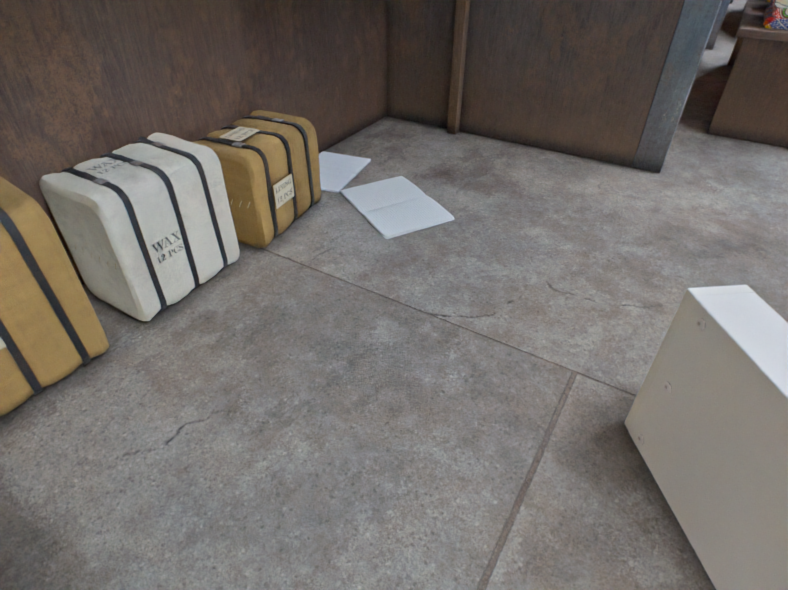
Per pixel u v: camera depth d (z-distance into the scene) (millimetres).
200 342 1143
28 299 911
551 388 1025
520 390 1022
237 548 775
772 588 617
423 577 739
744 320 689
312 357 1102
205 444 926
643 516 809
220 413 983
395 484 859
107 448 921
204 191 1188
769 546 619
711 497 719
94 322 1033
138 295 1120
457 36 1921
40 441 934
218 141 1344
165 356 1109
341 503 832
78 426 961
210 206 1219
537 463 891
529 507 824
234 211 1396
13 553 771
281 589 728
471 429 947
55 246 913
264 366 1082
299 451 913
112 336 1162
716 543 714
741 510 663
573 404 992
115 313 1228
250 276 1345
